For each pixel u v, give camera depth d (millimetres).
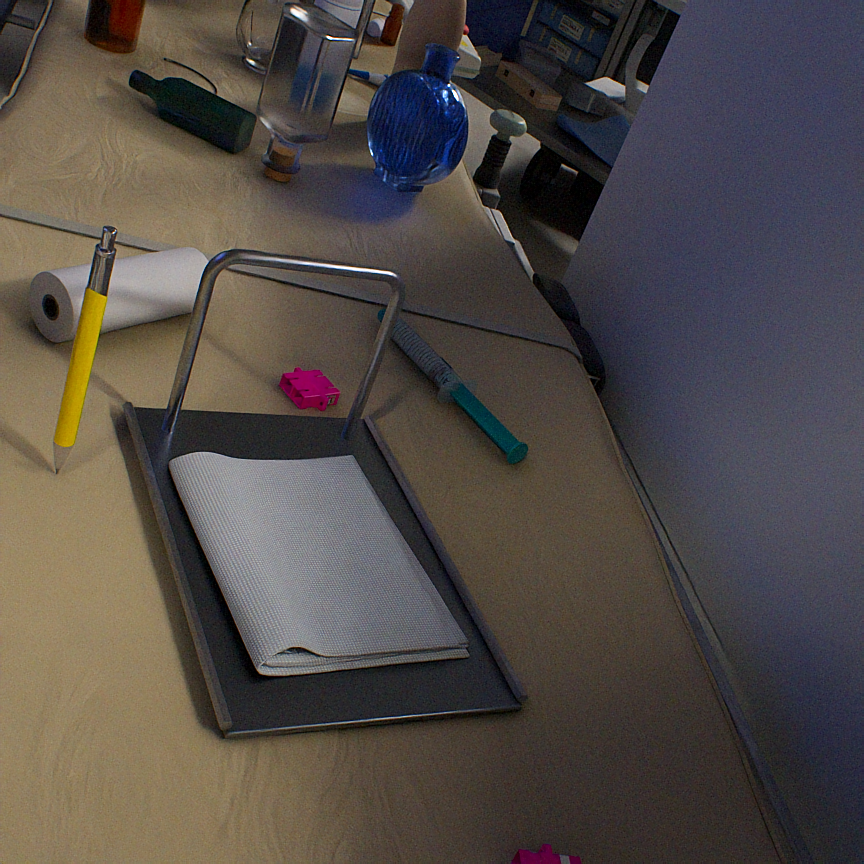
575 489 735
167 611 527
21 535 535
